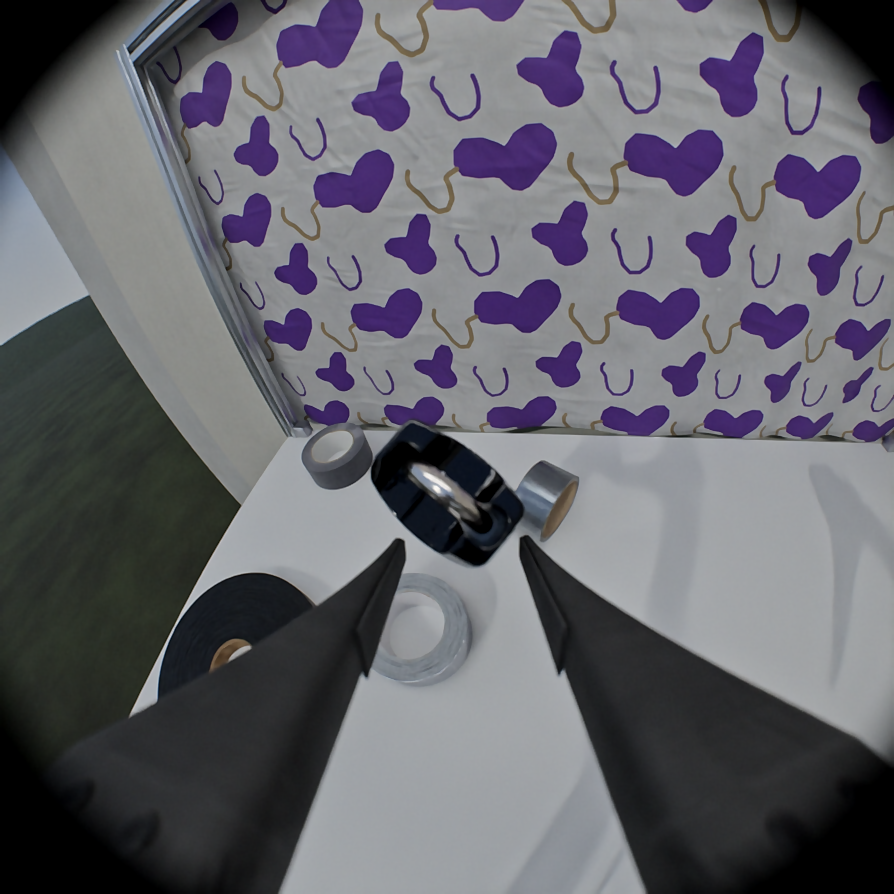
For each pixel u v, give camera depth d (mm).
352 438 551
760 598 284
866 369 322
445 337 481
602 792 190
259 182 334
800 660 217
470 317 441
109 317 675
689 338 388
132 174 380
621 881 129
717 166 233
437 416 603
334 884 145
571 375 492
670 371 431
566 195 314
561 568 93
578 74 213
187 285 568
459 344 479
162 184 400
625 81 205
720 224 276
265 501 533
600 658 51
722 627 277
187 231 354
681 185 262
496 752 237
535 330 449
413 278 428
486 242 365
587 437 540
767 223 257
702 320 365
